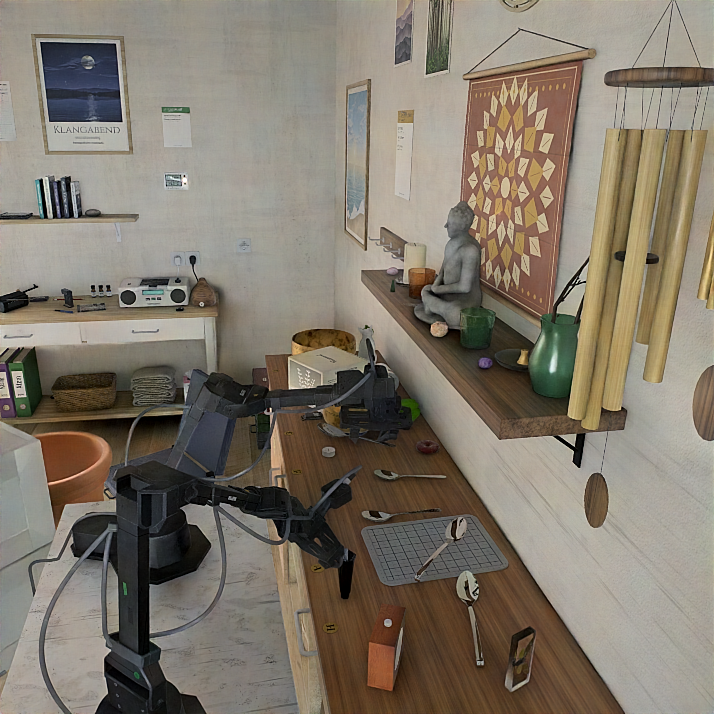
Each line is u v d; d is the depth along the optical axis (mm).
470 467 1777
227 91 3488
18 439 2045
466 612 1300
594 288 715
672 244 669
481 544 1511
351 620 1273
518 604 1324
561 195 1190
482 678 1141
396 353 2530
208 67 3429
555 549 1309
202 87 3457
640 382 1007
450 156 1813
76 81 3319
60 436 2796
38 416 3544
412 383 2322
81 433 2794
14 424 3850
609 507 1108
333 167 3734
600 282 712
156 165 3545
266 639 1171
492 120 1483
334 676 1140
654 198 643
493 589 1367
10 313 3324
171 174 3546
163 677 885
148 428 3843
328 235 3862
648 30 939
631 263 666
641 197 643
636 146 696
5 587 2040
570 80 1142
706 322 857
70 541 1431
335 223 3821
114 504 1577
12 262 3566
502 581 1392
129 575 854
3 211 3469
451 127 1793
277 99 3551
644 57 952
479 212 1597
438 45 1848
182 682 1074
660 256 717
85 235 3595
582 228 1152
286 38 3455
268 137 3609
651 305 737
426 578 1393
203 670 1099
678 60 880
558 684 1129
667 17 896
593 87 1091
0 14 3158
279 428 2078
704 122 839
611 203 683
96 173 3498
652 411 980
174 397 3791
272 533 2881
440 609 1307
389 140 2477
